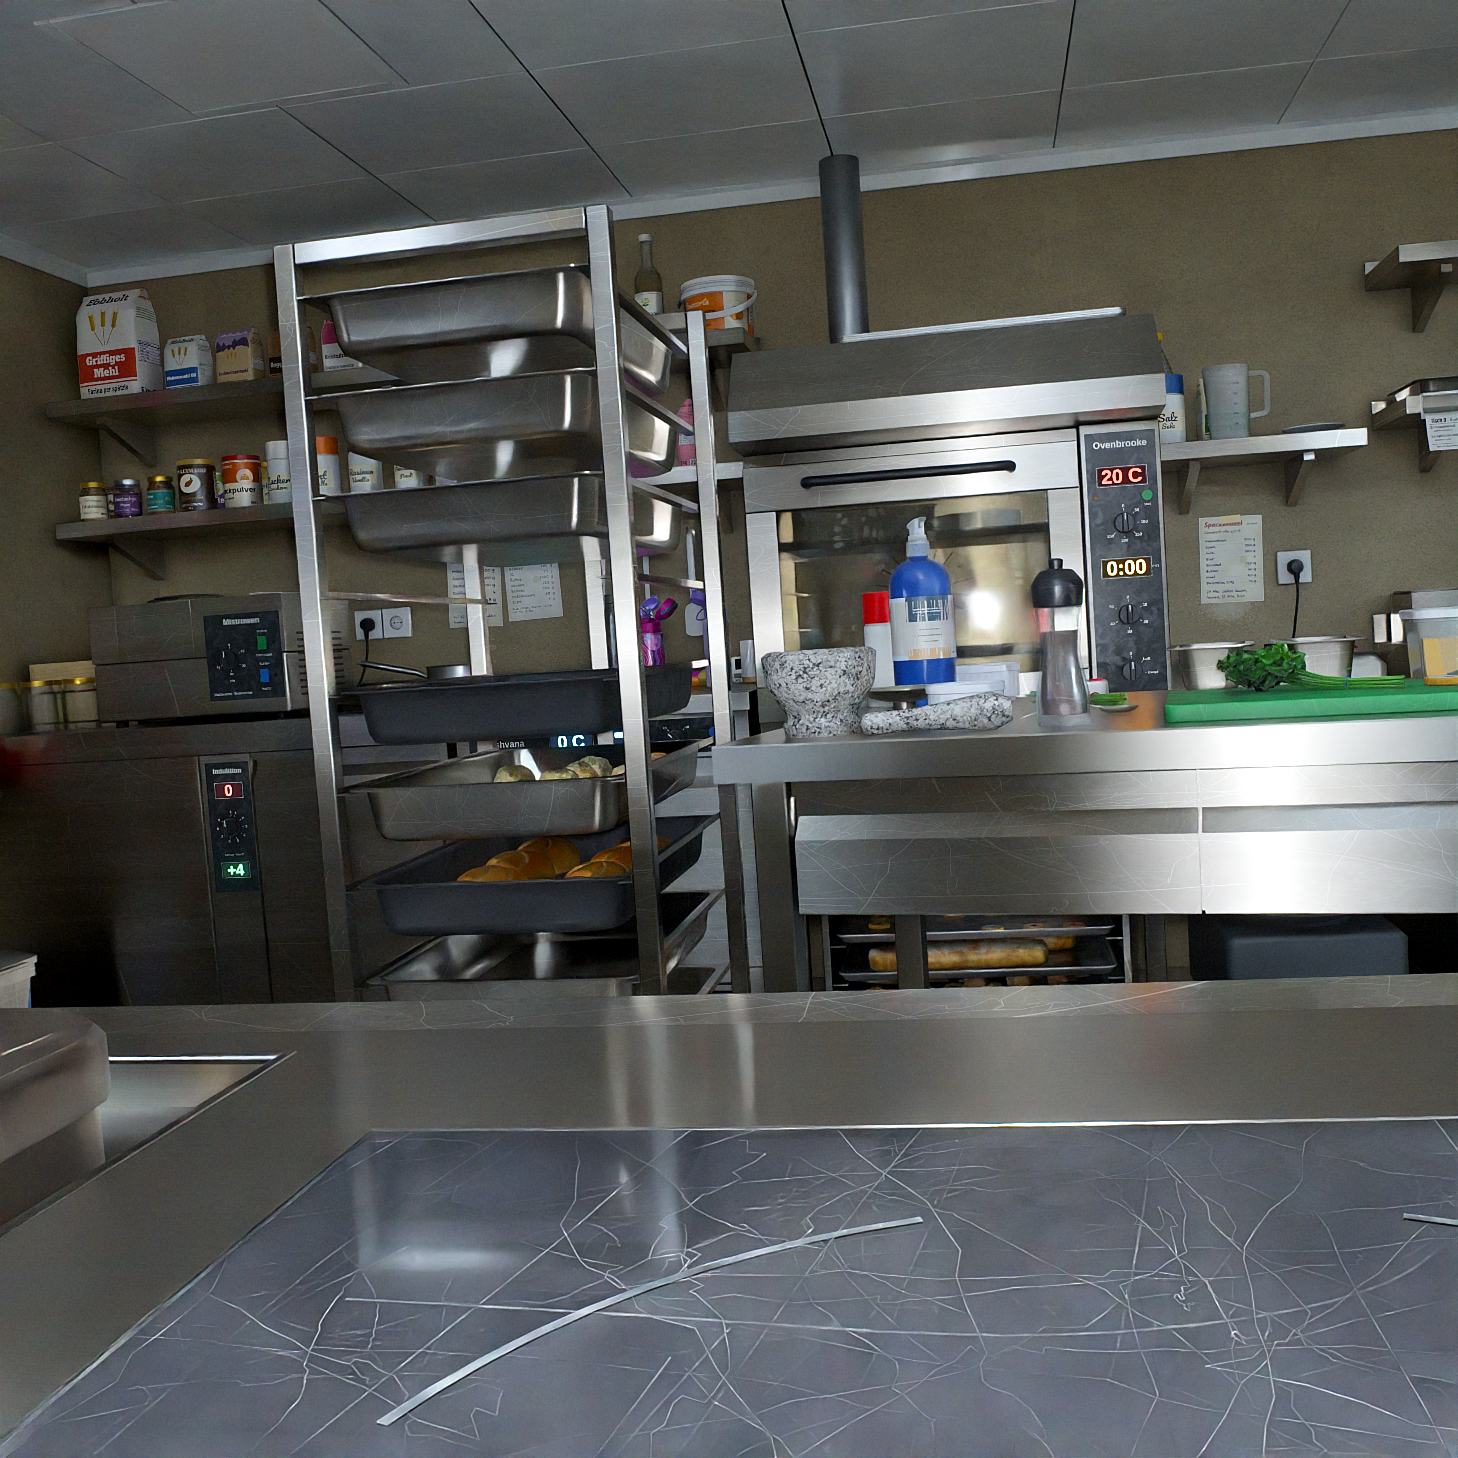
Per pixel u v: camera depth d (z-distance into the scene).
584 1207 0.294
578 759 2.105
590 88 2.998
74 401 3.773
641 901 1.564
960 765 1.461
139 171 3.288
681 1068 0.386
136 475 4.083
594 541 1.697
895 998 0.445
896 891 1.525
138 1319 0.254
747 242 3.750
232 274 3.991
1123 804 1.462
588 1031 0.430
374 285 3.925
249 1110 0.373
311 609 1.603
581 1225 0.285
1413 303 3.476
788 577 3.450
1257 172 3.530
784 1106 0.349
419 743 1.635
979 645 3.471
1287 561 3.577
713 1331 0.237
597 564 2.109
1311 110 3.401
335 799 1.616
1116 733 1.407
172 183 3.387
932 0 2.676
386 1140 0.343
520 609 3.922
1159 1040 0.382
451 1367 0.230
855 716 1.610
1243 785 1.422
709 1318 0.242
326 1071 0.405
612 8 2.623
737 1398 0.215
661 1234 0.278
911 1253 0.262
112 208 3.533
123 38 2.578
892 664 2.077
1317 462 3.557
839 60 2.937
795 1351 0.228
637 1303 0.249
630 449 1.783
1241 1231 0.261
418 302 1.581
